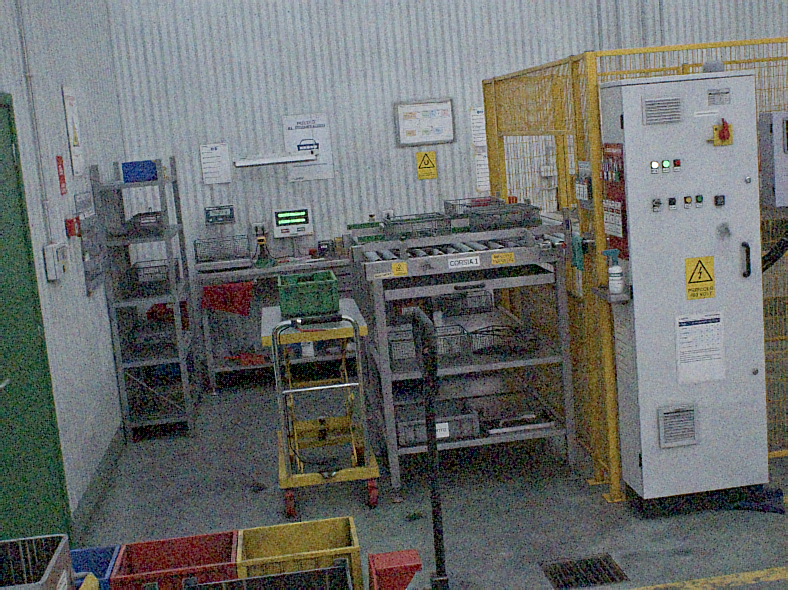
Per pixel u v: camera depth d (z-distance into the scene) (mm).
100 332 6207
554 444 5920
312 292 5441
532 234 5111
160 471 6058
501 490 5261
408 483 5487
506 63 8266
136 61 7921
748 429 4696
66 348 5218
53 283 5107
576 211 6638
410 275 5062
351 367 8312
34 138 5005
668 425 4639
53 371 4912
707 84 4449
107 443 6051
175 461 6227
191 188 8110
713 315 4597
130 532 5124
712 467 4701
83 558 3651
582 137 4978
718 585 4008
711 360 4626
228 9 7948
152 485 5816
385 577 3342
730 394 4662
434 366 3153
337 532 3749
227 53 8000
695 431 4652
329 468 4801
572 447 5289
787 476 5090
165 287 7050
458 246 5369
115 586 3387
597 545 4487
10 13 4776
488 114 6985
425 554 4556
